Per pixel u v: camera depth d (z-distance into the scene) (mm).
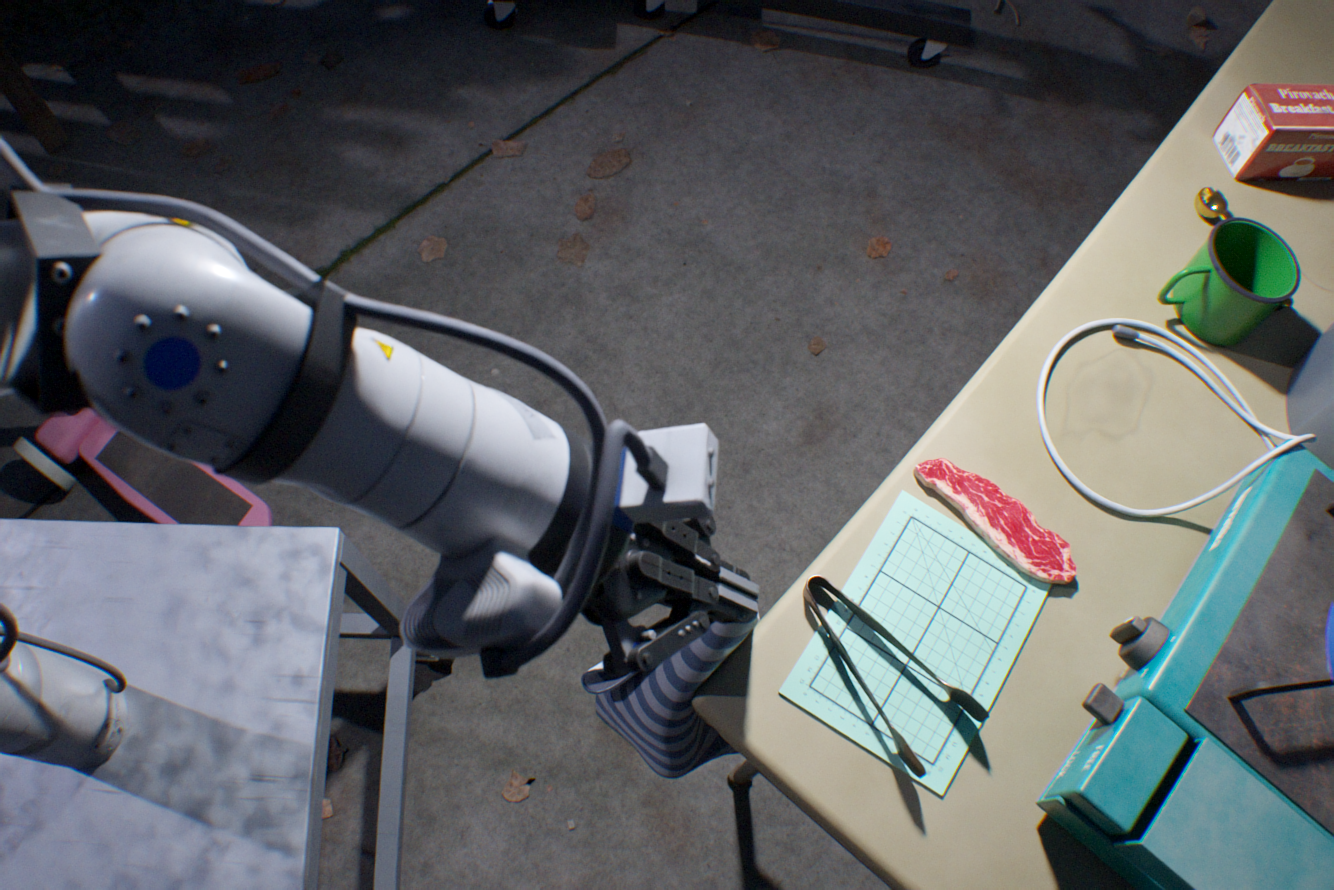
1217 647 558
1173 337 748
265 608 828
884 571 657
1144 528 675
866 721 609
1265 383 735
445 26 1945
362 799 1240
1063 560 652
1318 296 780
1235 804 499
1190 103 1894
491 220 1697
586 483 400
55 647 619
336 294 315
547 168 1755
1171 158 851
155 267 269
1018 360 740
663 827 1234
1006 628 638
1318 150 800
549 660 1338
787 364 1566
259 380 296
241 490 1375
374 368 334
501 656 367
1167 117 1869
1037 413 718
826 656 629
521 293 1624
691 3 1983
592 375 1552
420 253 1656
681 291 1629
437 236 1679
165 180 1747
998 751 601
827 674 623
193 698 787
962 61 1919
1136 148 1820
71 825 730
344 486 343
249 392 295
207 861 723
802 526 1436
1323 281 788
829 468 1481
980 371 739
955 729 606
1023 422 715
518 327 1592
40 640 608
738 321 1603
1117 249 796
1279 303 691
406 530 374
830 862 1212
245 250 311
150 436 284
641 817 1239
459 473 360
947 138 1811
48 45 1952
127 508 1430
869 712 611
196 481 1379
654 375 1553
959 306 1626
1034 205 1738
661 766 734
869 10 1787
